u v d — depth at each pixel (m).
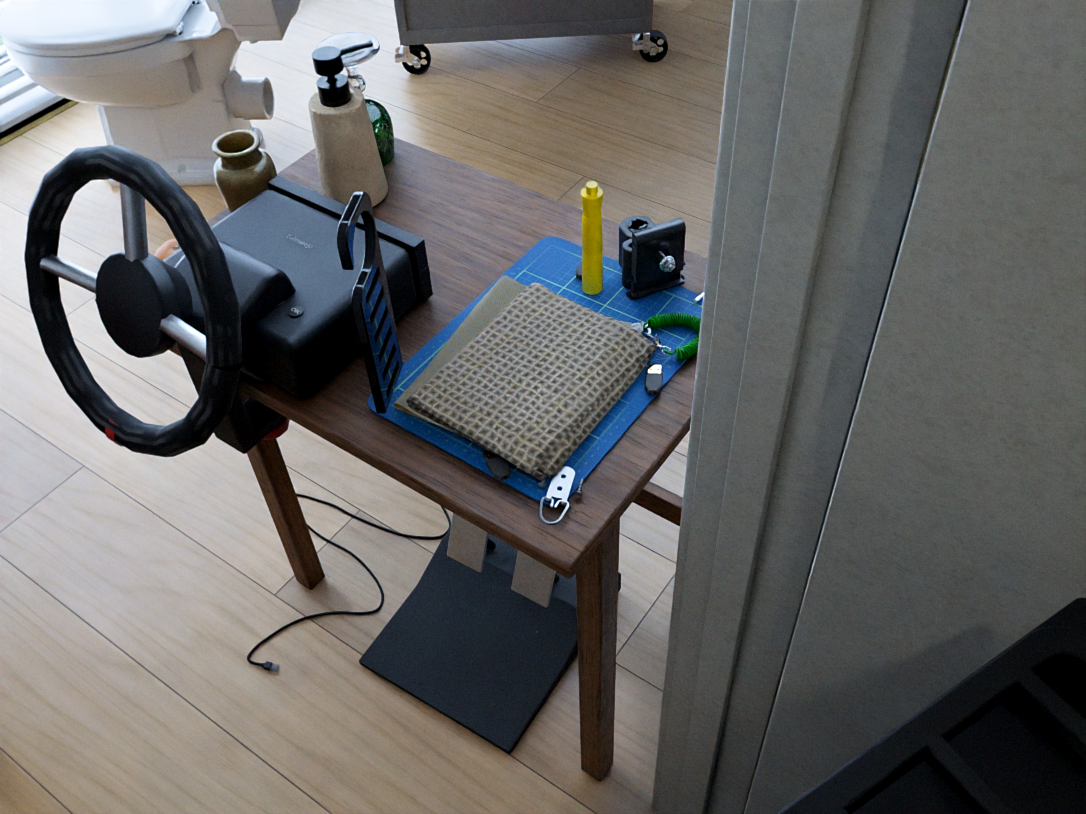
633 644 1.450
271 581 1.547
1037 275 0.456
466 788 1.319
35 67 2.008
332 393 0.948
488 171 2.261
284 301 0.925
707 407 0.716
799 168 0.532
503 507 0.850
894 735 0.415
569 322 0.956
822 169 0.524
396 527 1.607
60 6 2.062
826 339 0.610
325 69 1.032
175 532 1.617
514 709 1.374
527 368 0.917
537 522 0.838
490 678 1.404
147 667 1.456
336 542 1.592
